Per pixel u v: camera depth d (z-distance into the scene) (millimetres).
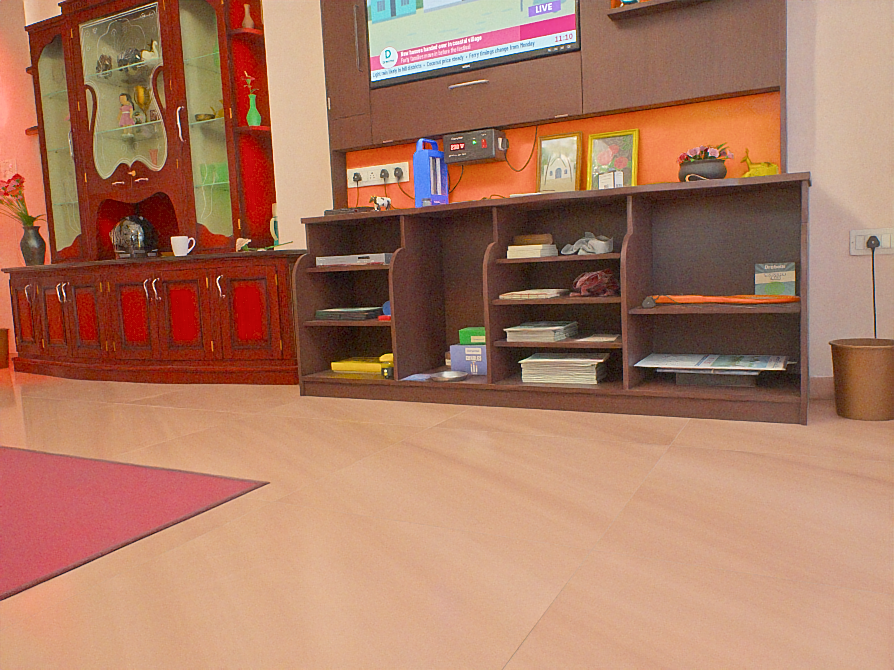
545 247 2734
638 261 2597
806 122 2517
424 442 2247
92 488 1916
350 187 3424
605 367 2755
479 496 1710
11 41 4543
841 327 2535
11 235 4764
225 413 2864
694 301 2553
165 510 1707
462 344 3009
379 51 3160
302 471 1994
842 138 2471
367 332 3486
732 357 2574
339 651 1053
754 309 2283
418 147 3017
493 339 2726
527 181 3011
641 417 2438
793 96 2527
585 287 2591
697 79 2563
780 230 2586
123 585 1315
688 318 2770
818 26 2468
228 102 3623
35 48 4287
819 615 1087
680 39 2576
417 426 2470
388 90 3164
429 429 2417
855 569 1233
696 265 2735
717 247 2692
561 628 1087
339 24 3246
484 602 1181
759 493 1634
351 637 1091
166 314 3673
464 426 2435
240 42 3680
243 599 1235
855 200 2473
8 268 4416
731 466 1845
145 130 3942
